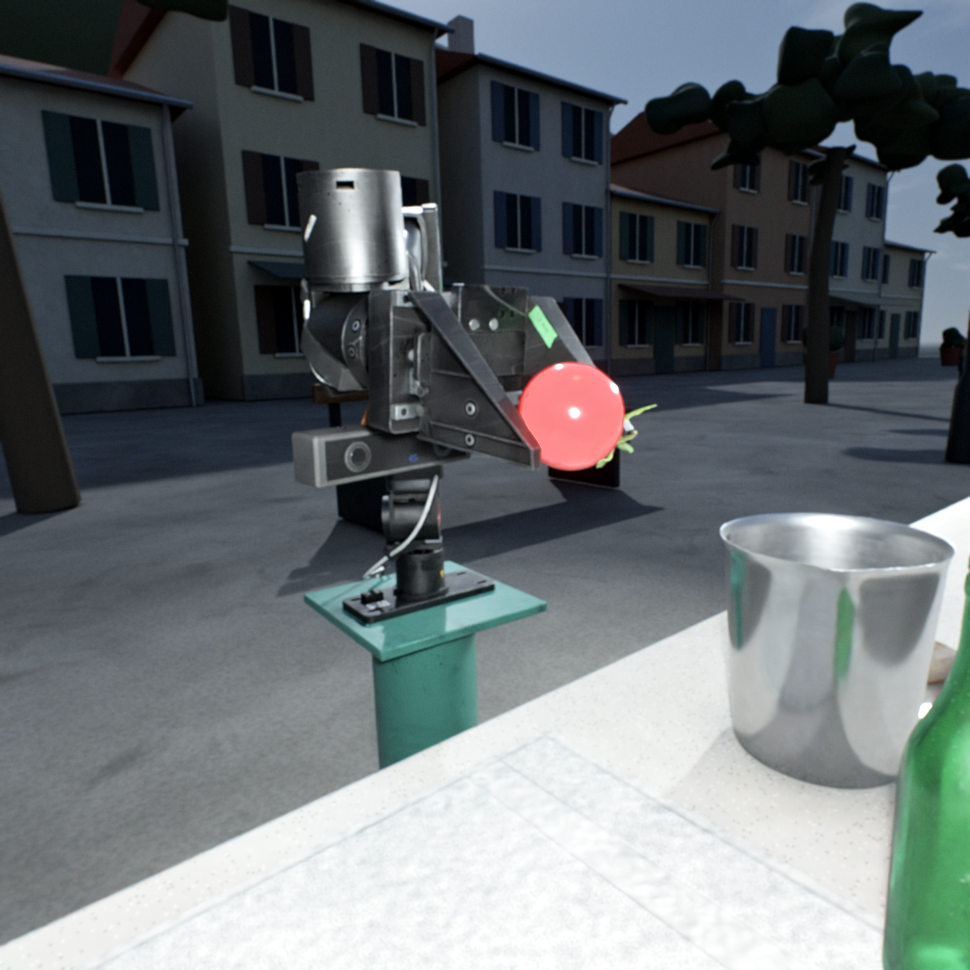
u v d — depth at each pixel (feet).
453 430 1.107
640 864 1.287
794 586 1.438
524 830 1.389
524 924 1.160
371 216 1.275
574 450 0.983
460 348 1.031
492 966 1.082
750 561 1.515
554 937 1.132
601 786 1.521
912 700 1.470
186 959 1.112
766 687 1.542
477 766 1.610
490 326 1.202
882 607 1.384
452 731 2.754
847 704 1.447
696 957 1.087
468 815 1.439
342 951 1.118
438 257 2.298
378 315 1.126
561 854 1.319
